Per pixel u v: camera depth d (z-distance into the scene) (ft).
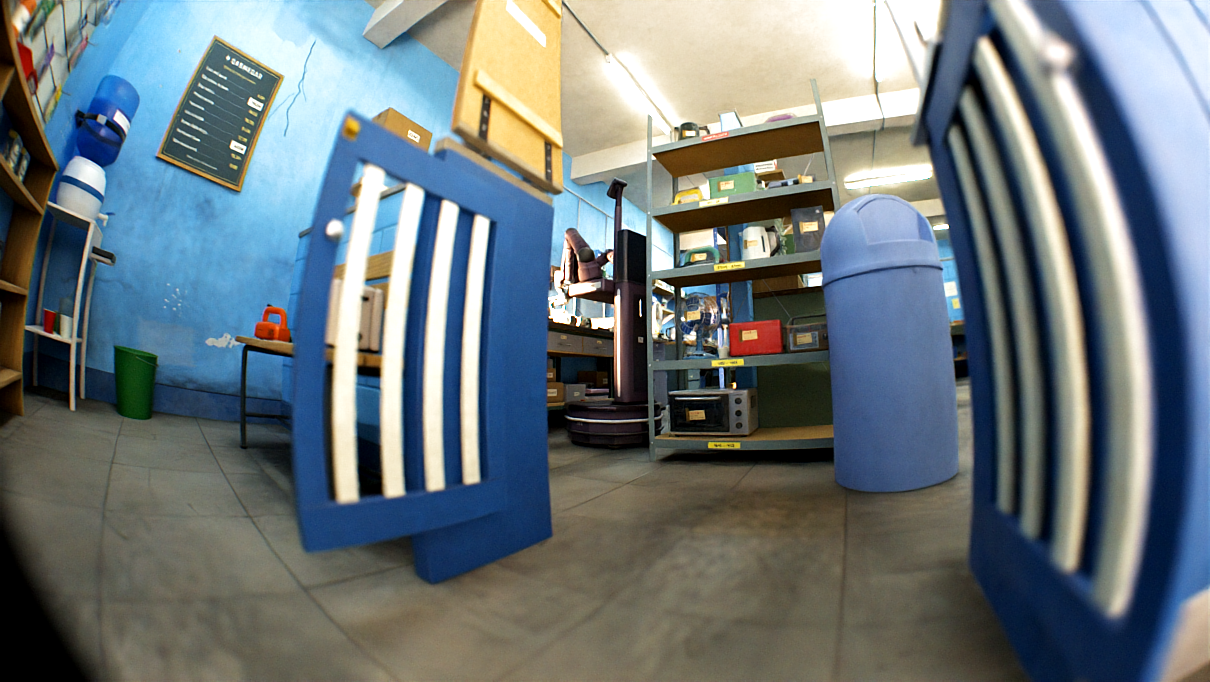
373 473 2.454
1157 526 0.346
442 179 2.377
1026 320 1.172
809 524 3.030
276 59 4.999
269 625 0.705
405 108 8.335
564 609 1.726
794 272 7.122
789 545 2.635
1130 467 0.507
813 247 6.403
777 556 2.461
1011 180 1.344
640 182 17.668
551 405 8.773
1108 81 0.542
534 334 3.193
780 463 5.516
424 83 8.889
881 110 11.513
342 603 1.176
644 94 11.879
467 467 2.193
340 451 1.442
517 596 1.795
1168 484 0.356
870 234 4.583
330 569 1.445
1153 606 0.252
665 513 3.580
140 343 2.414
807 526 2.989
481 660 1.121
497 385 2.593
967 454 4.267
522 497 2.661
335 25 6.235
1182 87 0.716
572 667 1.200
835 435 4.361
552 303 10.482
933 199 19.871
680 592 2.009
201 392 3.341
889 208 4.703
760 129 6.904
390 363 1.863
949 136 1.813
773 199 6.857
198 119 3.556
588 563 2.387
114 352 1.736
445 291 2.329
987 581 1.372
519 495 2.638
